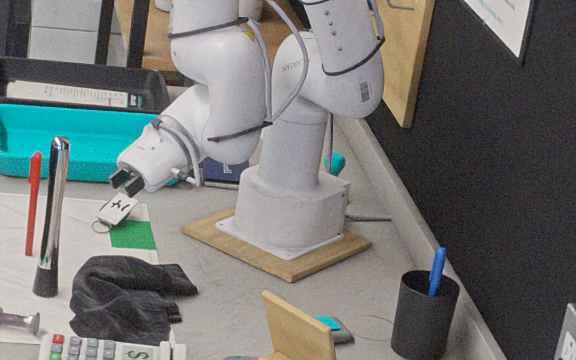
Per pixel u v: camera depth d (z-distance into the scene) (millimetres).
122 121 2379
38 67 2551
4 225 2036
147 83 2589
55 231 1840
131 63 2648
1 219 2052
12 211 2081
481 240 1915
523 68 1817
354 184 2363
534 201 1752
